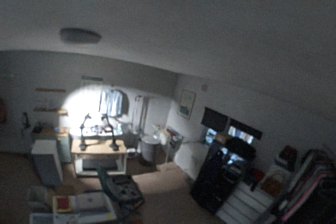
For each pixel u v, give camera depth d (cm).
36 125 194.1
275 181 130.0
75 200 108.3
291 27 14.7
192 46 60.3
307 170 74.5
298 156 130.0
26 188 111.7
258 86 124.1
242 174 170.8
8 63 112.4
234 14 21.4
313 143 111.0
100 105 279.2
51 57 179.9
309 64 22.7
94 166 235.2
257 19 19.2
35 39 60.9
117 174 266.9
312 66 22.3
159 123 393.6
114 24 44.0
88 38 56.8
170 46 71.3
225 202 194.5
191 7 24.3
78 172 210.3
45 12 22.9
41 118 200.0
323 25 7.7
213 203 212.4
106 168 246.6
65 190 142.2
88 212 101.4
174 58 114.9
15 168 126.3
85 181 211.1
